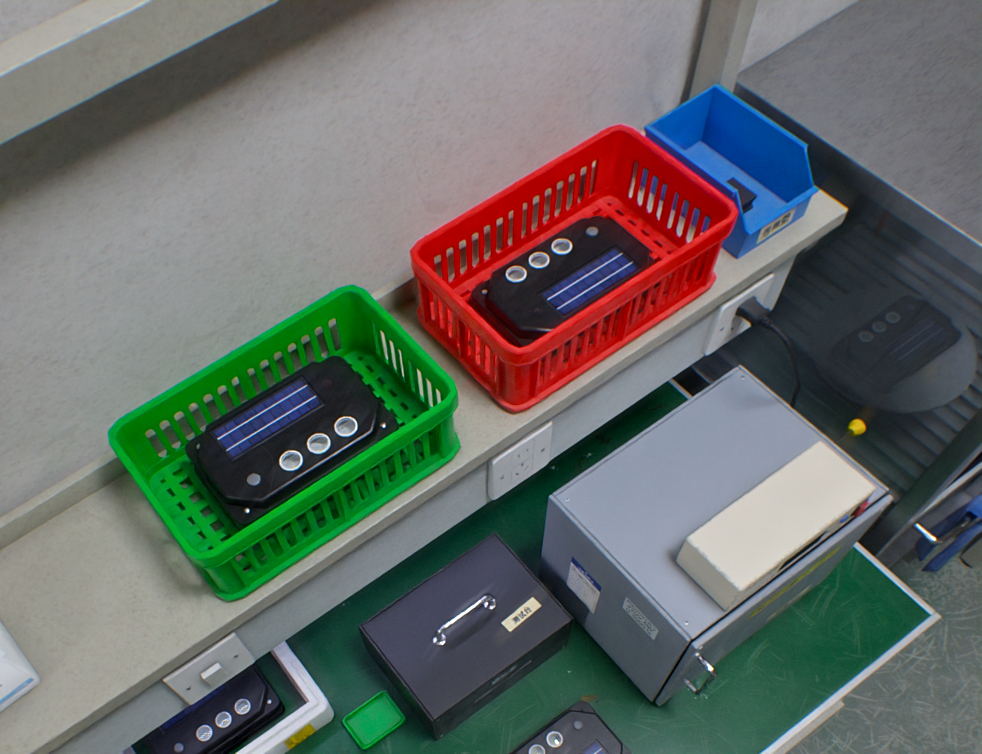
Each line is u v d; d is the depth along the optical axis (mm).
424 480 877
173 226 746
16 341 738
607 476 1103
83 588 856
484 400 912
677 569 1042
